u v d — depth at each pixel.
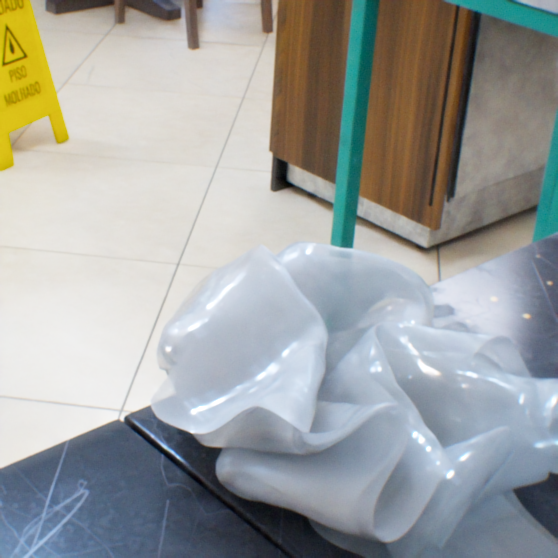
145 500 0.428
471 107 2.457
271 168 2.948
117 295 2.446
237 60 3.996
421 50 2.438
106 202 2.878
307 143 2.811
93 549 0.403
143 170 3.073
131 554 0.402
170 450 0.457
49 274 2.522
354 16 1.381
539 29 1.146
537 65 2.557
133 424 0.473
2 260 2.575
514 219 2.863
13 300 2.412
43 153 3.159
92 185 2.971
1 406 2.061
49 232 2.712
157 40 4.186
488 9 1.197
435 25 2.389
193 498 0.430
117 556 0.400
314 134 2.781
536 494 0.439
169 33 4.273
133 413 0.479
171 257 2.615
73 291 2.455
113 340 2.279
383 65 2.537
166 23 4.397
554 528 0.421
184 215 2.823
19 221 2.761
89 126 3.361
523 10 1.157
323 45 2.670
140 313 2.379
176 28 4.338
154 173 3.057
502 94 2.513
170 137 3.302
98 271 2.542
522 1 1.154
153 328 2.330
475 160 2.547
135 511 0.422
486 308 0.570
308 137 2.802
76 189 2.945
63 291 2.454
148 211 2.837
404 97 2.514
